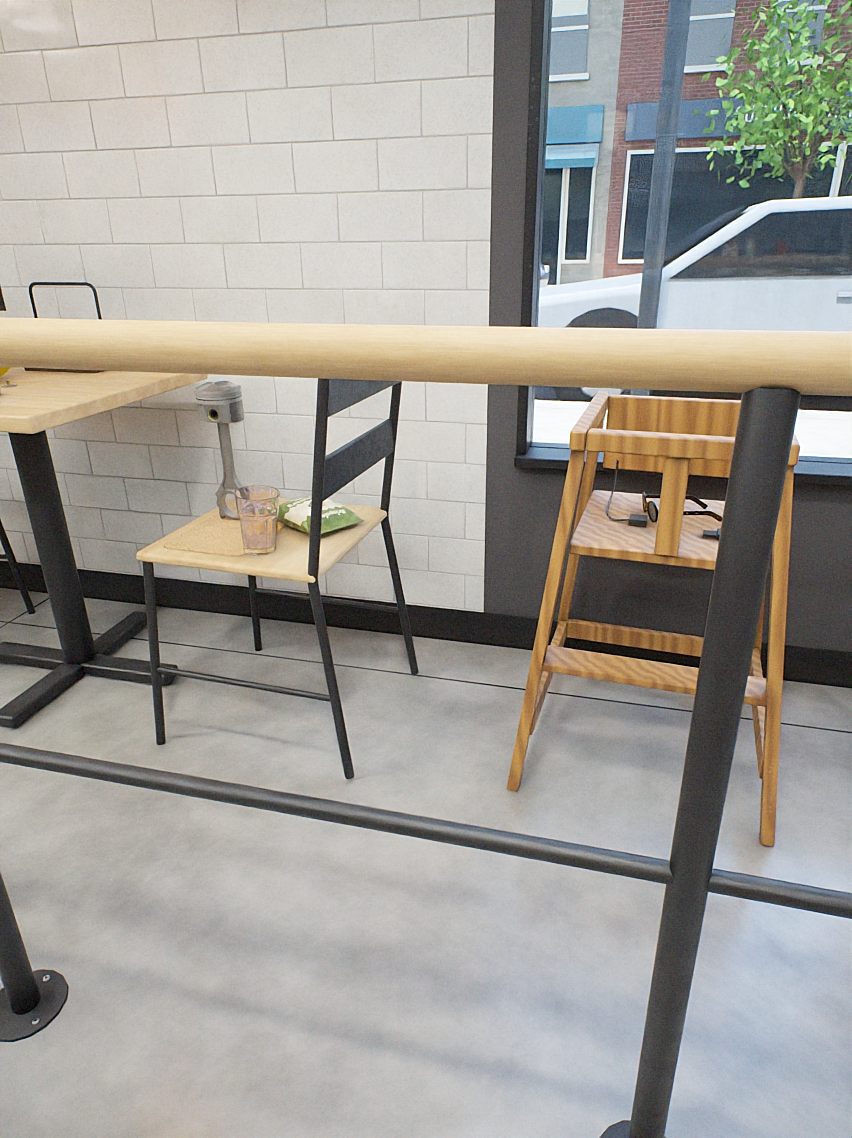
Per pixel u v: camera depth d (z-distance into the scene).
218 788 0.804
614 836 1.384
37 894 1.276
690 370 0.505
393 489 1.934
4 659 1.960
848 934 1.187
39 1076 0.999
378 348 0.554
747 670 0.592
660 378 0.514
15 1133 0.936
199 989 1.110
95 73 1.711
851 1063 1.004
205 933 1.199
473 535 1.929
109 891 1.279
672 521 1.257
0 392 1.497
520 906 1.241
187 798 1.491
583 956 1.154
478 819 1.428
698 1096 0.966
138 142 1.747
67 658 1.891
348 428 1.899
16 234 1.918
